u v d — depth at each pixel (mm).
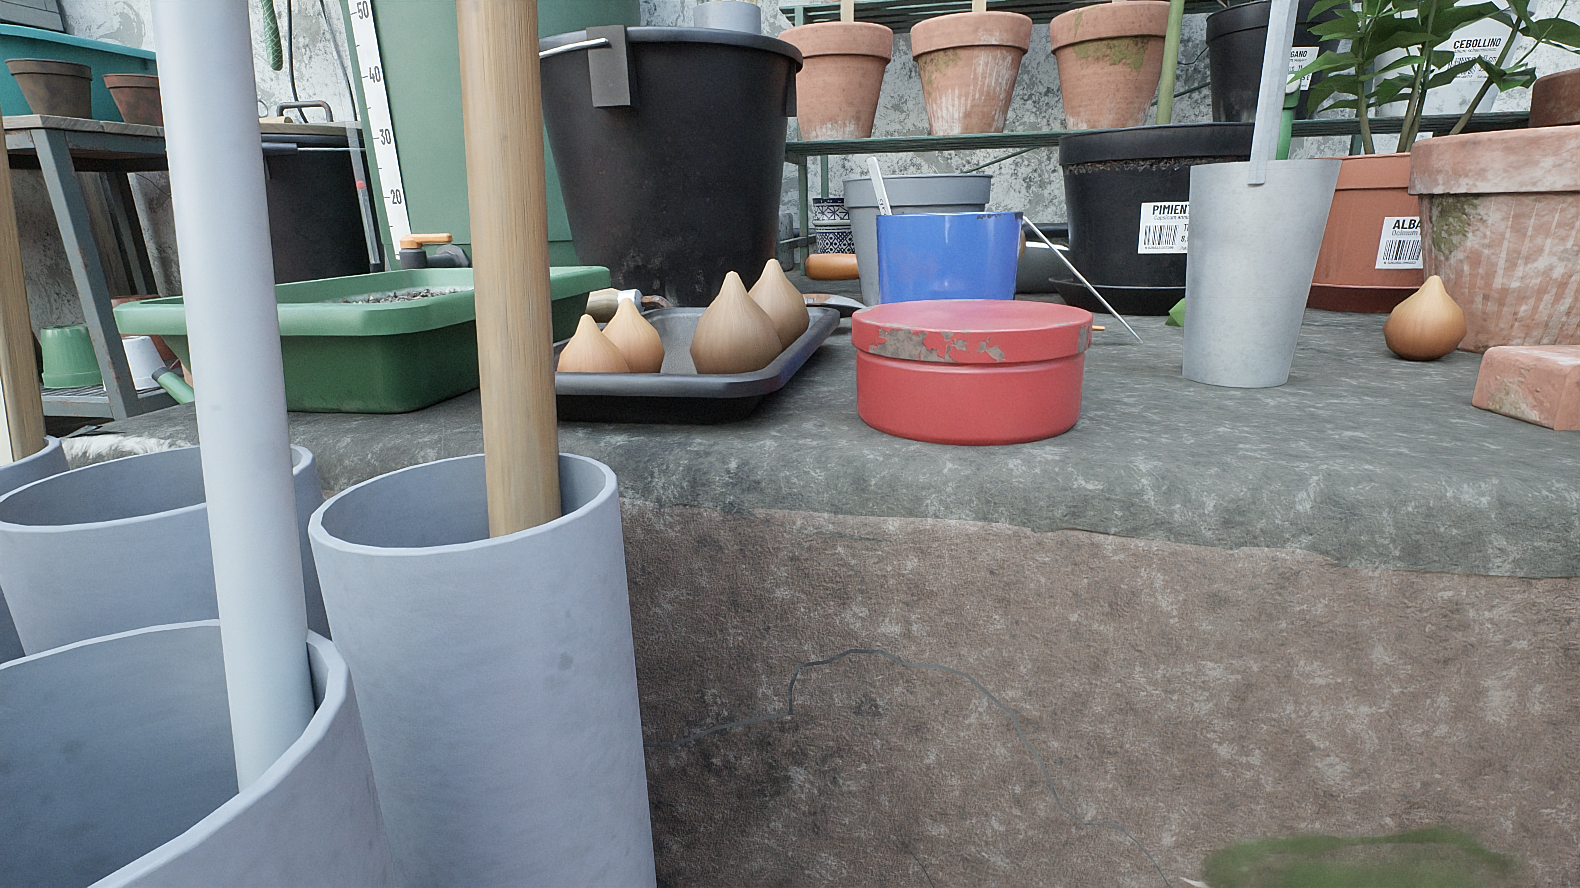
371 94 1028
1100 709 300
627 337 409
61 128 1050
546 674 199
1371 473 273
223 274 126
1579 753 272
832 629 312
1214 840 309
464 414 384
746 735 335
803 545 304
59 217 1070
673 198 671
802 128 950
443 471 247
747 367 397
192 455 268
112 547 202
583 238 718
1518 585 260
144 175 1609
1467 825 287
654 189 667
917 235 407
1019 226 418
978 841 328
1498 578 261
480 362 232
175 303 401
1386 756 285
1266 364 392
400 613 184
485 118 217
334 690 127
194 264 125
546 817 208
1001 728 310
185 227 124
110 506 255
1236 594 277
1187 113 1234
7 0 1436
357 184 1077
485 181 220
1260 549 272
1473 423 326
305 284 482
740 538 308
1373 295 622
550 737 204
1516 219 427
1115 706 298
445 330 390
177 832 158
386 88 1015
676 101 641
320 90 1488
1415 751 283
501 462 232
